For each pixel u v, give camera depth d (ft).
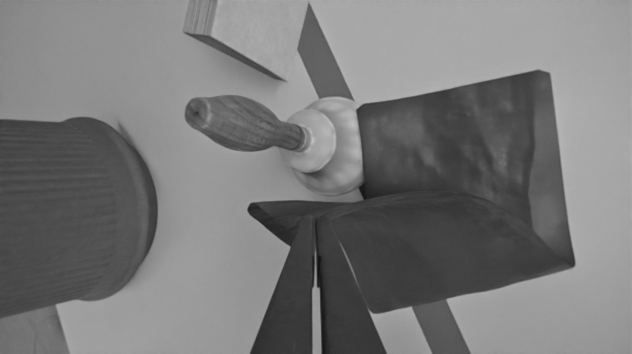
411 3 0.820
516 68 0.740
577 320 0.710
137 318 1.204
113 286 1.093
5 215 0.758
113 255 1.002
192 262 1.102
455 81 0.787
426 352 0.829
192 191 1.094
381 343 0.269
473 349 0.788
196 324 1.102
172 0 1.104
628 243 0.675
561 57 0.709
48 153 0.887
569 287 0.714
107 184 0.977
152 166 1.157
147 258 1.178
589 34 0.690
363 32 0.867
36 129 0.930
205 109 0.416
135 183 1.044
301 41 0.932
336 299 0.310
